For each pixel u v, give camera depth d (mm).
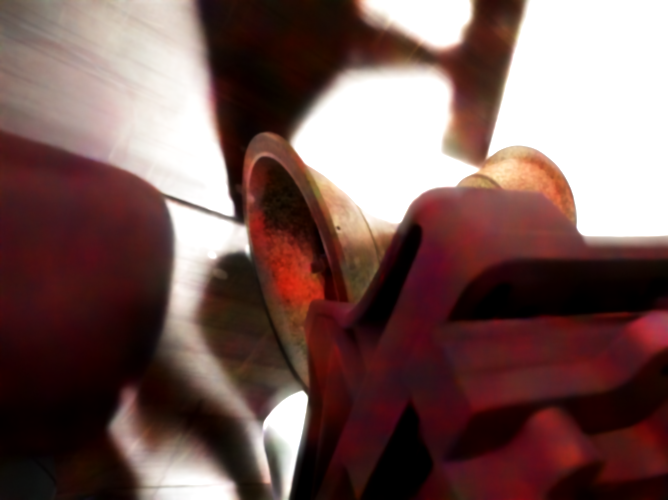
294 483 126
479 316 59
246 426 332
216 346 275
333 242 139
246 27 178
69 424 52
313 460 132
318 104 206
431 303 57
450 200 60
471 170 258
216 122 196
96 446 292
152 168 199
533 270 53
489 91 231
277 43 185
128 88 178
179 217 217
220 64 183
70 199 51
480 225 57
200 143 199
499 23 212
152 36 171
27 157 52
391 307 83
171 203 211
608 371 52
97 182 55
